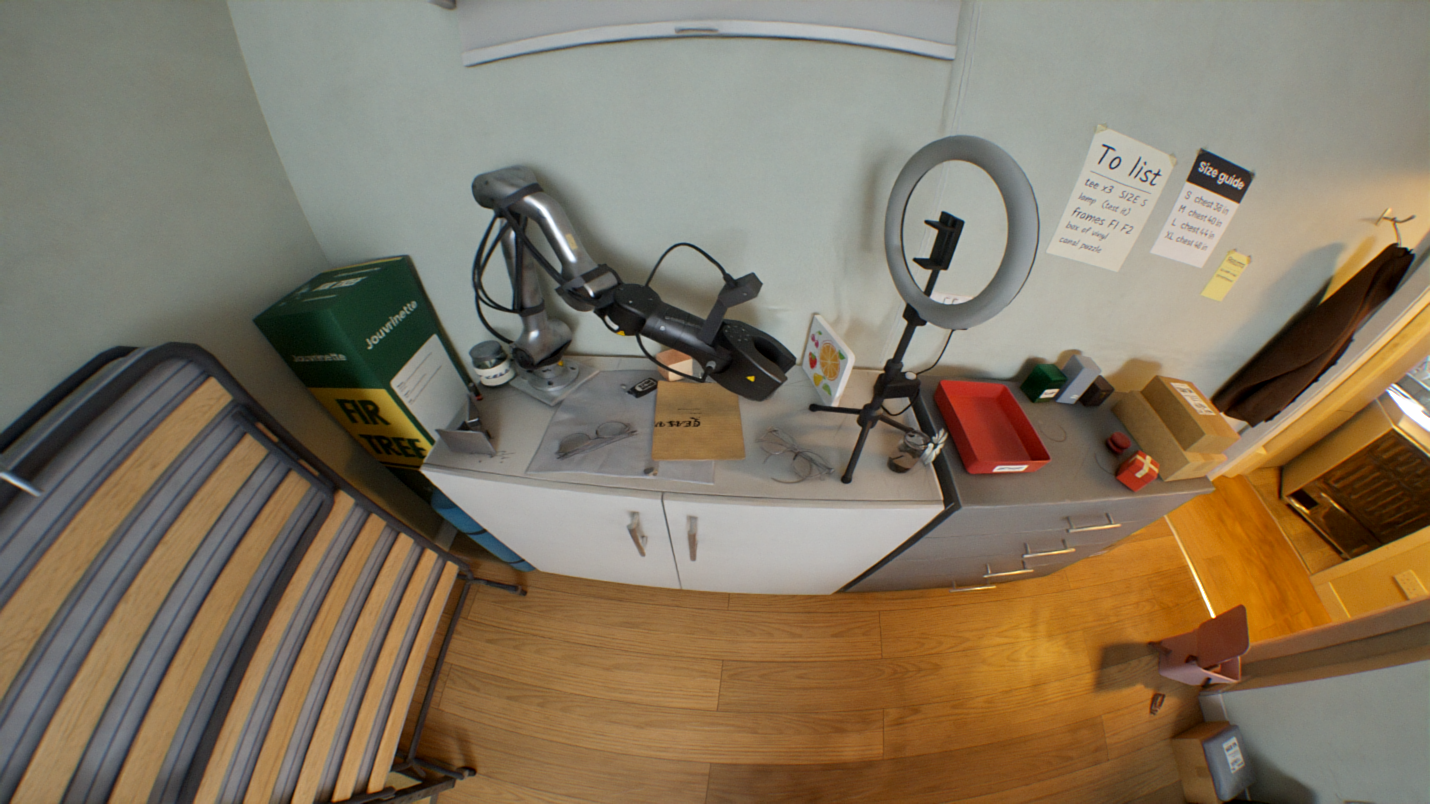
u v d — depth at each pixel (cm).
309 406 72.2
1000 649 91.0
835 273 68.5
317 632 40.5
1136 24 20.0
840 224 60.6
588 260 53.7
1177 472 51.7
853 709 83.3
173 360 25.4
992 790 53.8
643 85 44.4
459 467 64.0
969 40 30.0
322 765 29.1
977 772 59.8
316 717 34.2
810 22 33.2
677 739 78.7
